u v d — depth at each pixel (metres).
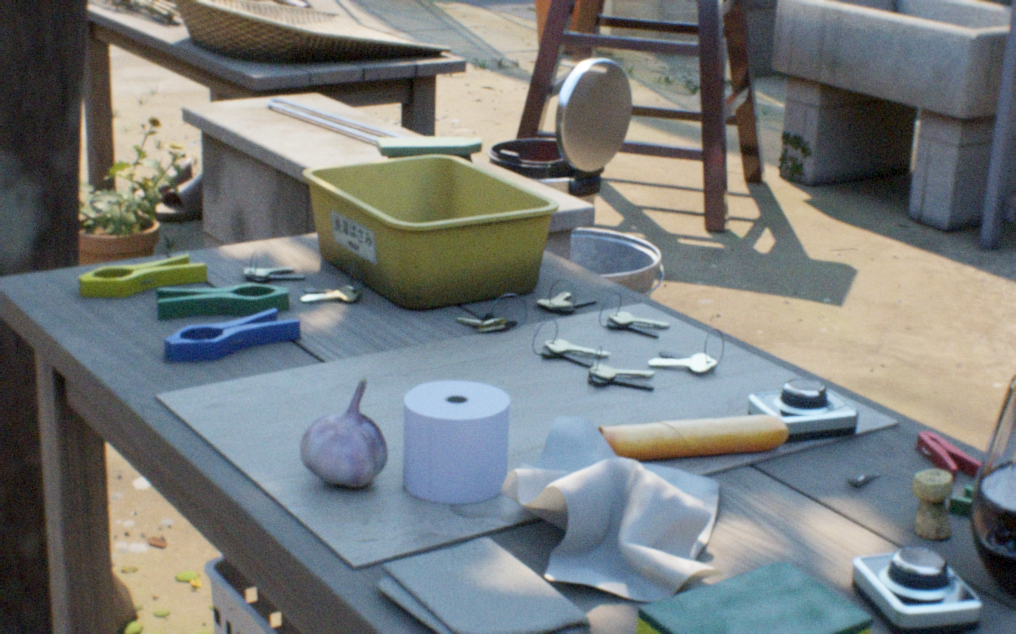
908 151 4.168
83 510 1.440
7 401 1.745
